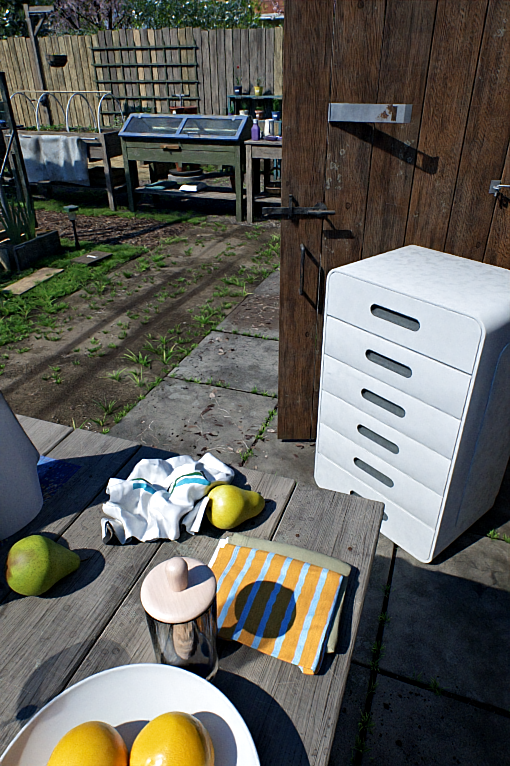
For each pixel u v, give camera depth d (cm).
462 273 150.4
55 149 580.2
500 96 157.8
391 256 164.3
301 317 195.0
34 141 578.7
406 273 150.7
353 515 82.7
